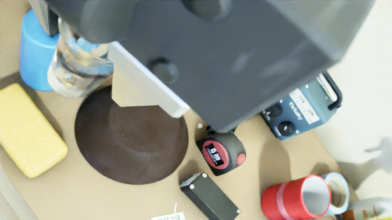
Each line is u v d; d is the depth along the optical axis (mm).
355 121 583
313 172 583
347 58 532
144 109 401
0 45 382
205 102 63
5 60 378
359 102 557
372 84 518
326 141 661
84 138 373
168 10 50
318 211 436
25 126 316
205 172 461
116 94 123
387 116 521
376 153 575
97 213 354
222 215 405
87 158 375
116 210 368
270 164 534
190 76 60
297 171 560
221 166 437
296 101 495
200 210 426
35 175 313
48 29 131
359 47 502
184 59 57
